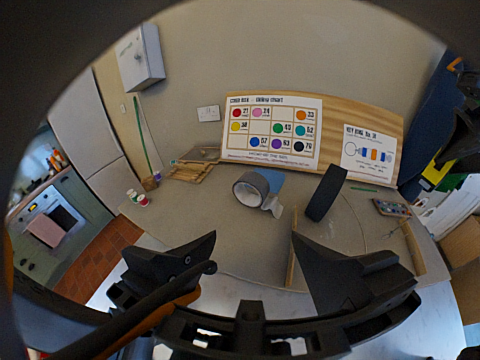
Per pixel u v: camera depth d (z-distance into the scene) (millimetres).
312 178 404
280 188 377
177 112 660
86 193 816
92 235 887
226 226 283
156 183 434
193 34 338
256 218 295
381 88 227
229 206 335
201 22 292
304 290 149
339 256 50
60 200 525
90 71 500
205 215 314
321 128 373
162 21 289
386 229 185
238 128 484
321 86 351
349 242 197
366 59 195
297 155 425
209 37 341
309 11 168
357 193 312
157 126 784
